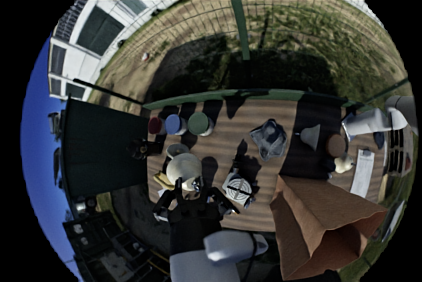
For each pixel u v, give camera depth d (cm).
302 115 39.1
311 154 36.9
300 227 14.8
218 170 48.5
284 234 18.0
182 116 56.1
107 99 299.6
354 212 6.9
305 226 12.3
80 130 33.1
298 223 16.0
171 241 8.4
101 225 162.2
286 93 35.6
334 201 13.2
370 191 18.4
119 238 177.2
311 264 7.9
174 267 5.2
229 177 42.0
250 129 45.7
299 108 39.7
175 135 56.6
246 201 40.3
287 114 41.3
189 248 7.1
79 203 299.3
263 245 7.6
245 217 43.0
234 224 44.1
